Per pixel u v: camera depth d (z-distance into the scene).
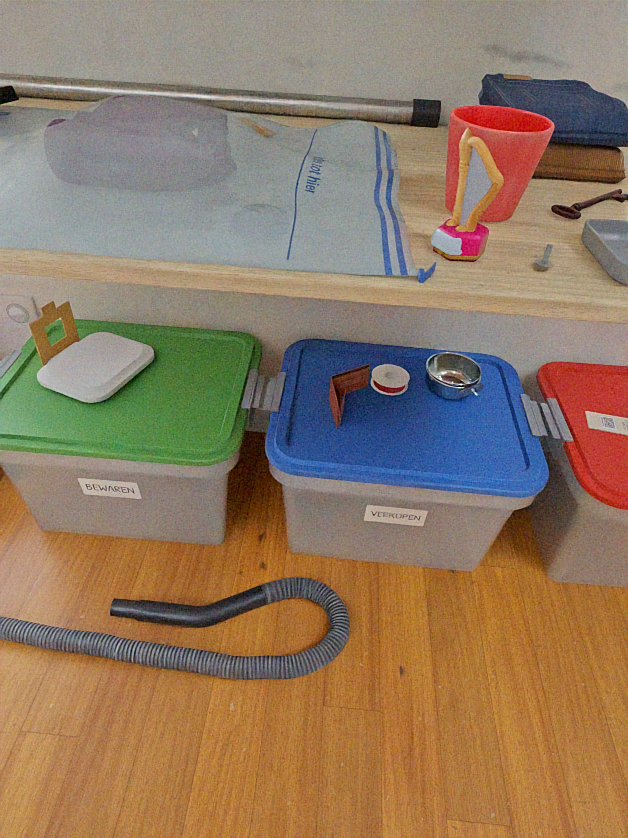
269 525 1.200
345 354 1.164
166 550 1.140
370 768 0.860
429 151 0.799
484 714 0.928
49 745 0.863
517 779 0.858
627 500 0.894
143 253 0.512
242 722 0.901
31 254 0.502
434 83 0.887
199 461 0.916
